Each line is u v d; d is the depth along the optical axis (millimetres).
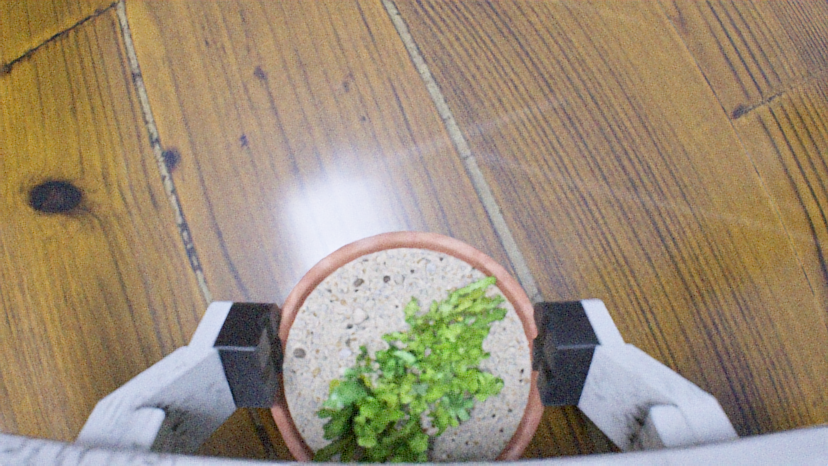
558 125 140
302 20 146
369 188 137
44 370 127
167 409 81
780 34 148
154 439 69
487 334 109
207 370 88
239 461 60
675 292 132
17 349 128
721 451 59
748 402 127
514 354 110
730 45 146
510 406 107
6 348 128
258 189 137
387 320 110
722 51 146
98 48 145
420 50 144
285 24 146
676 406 76
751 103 143
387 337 106
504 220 136
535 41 145
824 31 149
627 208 136
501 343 110
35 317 130
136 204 136
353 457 104
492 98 142
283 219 135
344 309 110
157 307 131
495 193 137
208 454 124
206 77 143
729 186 138
